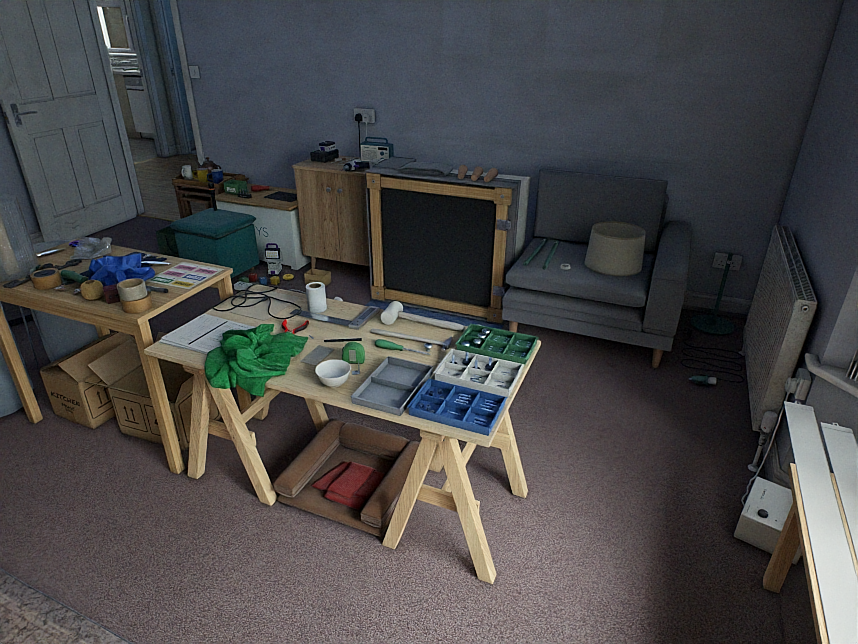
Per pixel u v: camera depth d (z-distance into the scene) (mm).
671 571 1979
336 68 3957
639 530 2134
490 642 1755
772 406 2327
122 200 5126
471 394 1770
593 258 3096
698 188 3402
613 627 1799
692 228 3510
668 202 3499
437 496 1918
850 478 1720
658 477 2377
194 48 4325
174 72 7162
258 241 4265
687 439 2587
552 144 3617
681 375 3041
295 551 2047
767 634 1780
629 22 3181
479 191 3199
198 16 4197
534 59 3448
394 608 1854
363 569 1982
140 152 7710
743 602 1876
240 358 1848
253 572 1970
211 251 3887
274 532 2121
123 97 8245
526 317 3228
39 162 4384
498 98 3625
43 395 2867
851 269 1901
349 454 2445
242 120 4433
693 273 3621
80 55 4537
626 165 3502
